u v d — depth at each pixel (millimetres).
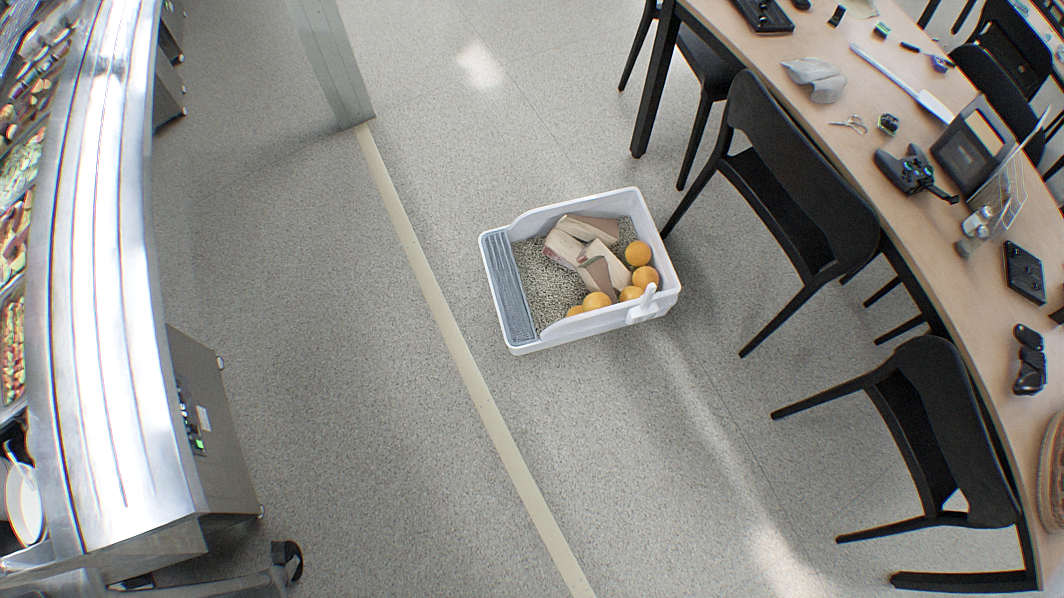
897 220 850
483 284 1613
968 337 748
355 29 2140
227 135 1909
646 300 1328
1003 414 680
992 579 715
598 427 1431
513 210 1717
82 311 667
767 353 1503
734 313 1558
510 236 1630
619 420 1438
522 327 1451
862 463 1346
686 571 1257
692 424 1426
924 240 832
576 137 1838
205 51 2170
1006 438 663
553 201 1729
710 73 1371
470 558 1290
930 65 1057
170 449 583
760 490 1338
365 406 1464
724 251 1645
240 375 1501
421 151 1827
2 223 886
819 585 1205
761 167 1235
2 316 781
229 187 1797
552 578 1265
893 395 986
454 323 1561
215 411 1298
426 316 1574
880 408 1005
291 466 1389
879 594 1165
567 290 1583
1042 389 688
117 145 814
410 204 1736
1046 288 781
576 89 1937
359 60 2046
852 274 1501
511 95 1928
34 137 1042
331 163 1820
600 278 1451
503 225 1695
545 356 1518
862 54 1037
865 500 1298
